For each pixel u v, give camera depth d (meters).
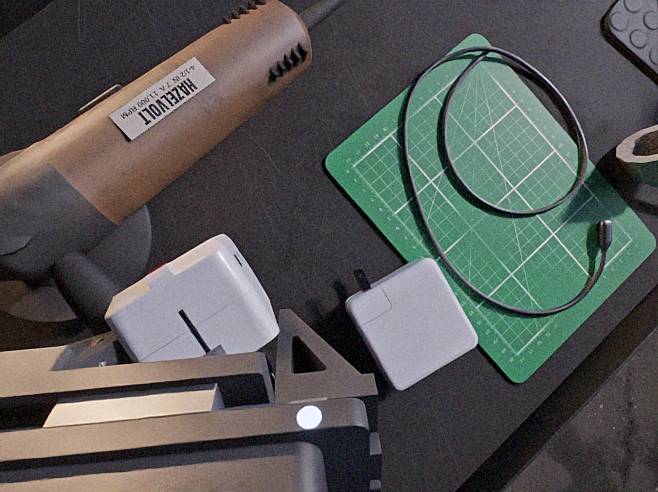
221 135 0.256
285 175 0.307
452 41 0.327
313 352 0.136
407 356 0.276
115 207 0.226
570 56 0.336
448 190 0.316
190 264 0.135
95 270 0.220
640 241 0.329
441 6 0.328
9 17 0.286
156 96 0.223
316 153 0.310
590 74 0.337
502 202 0.320
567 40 0.337
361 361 0.303
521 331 0.315
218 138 0.256
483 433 0.309
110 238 0.265
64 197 0.206
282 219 0.304
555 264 0.321
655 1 0.343
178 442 0.084
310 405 0.090
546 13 0.337
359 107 0.316
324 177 0.310
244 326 0.139
